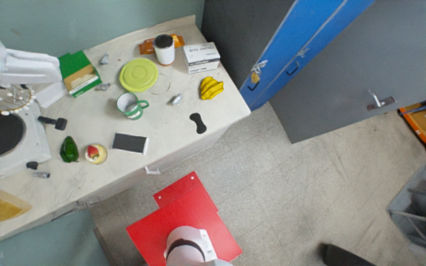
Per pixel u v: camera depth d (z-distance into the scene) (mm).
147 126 613
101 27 545
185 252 379
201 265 269
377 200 1785
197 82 695
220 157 1552
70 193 500
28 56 241
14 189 465
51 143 524
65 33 486
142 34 678
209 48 648
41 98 532
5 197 441
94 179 531
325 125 1212
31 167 453
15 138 445
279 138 1713
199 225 573
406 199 1877
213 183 1483
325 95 1104
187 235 499
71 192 501
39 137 478
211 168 1513
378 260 1580
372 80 757
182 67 700
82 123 567
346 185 1741
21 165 450
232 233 1402
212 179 1491
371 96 794
